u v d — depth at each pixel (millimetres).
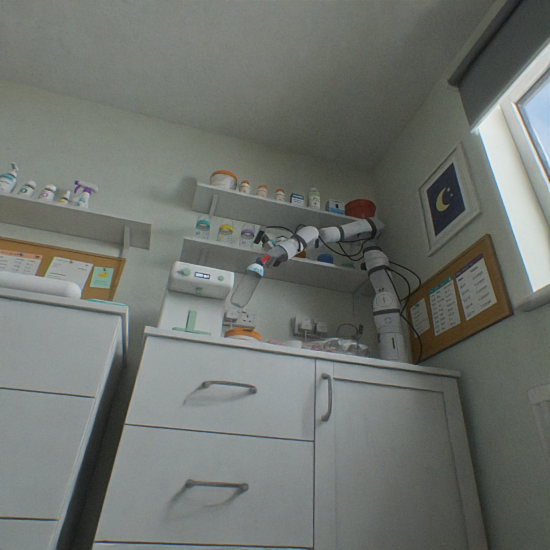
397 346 1472
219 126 2314
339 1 1736
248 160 2312
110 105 2222
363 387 1270
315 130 2312
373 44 1886
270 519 1001
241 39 1889
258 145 2404
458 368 1440
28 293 1062
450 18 1777
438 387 1338
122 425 1424
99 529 897
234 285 1852
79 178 1921
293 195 2026
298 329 1787
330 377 1204
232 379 1158
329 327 1877
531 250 1310
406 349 1491
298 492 1051
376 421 1223
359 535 1045
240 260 1798
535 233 1365
